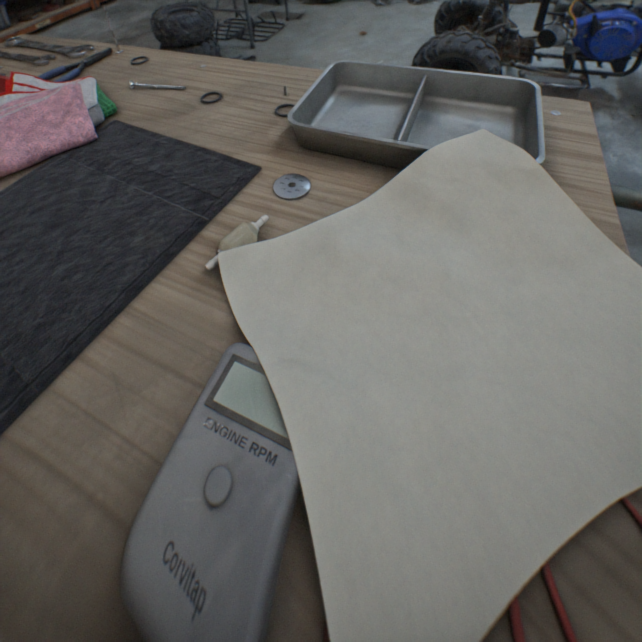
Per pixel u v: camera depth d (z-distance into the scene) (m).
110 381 0.256
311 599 0.183
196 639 0.168
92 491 0.215
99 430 0.234
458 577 0.184
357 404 0.223
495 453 0.207
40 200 0.409
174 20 2.299
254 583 0.171
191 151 0.456
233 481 0.192
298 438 0.202
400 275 0.294
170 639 0.170
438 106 0.493
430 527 0.190
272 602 0.180
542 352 0.246
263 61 2.604
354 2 3.454
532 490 0.199
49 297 0.310
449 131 0.448
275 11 3.452
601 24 1.615
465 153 0.352
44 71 0.706
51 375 0.259
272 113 0.517
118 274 0.323
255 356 0.242
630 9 1.620
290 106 0.527
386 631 0.176
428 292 0.283
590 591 0.188
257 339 0.258
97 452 0.226
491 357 0.247
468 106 0.486
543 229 0.307
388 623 0.177
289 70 0.620
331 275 0.303
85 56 0.747
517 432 0.213
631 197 0.388
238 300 0.297
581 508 0.197
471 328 0.264
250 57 2.620
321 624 0.180
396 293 0.287
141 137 0.491
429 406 0.226
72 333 0.283
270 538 0.178
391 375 0.242
